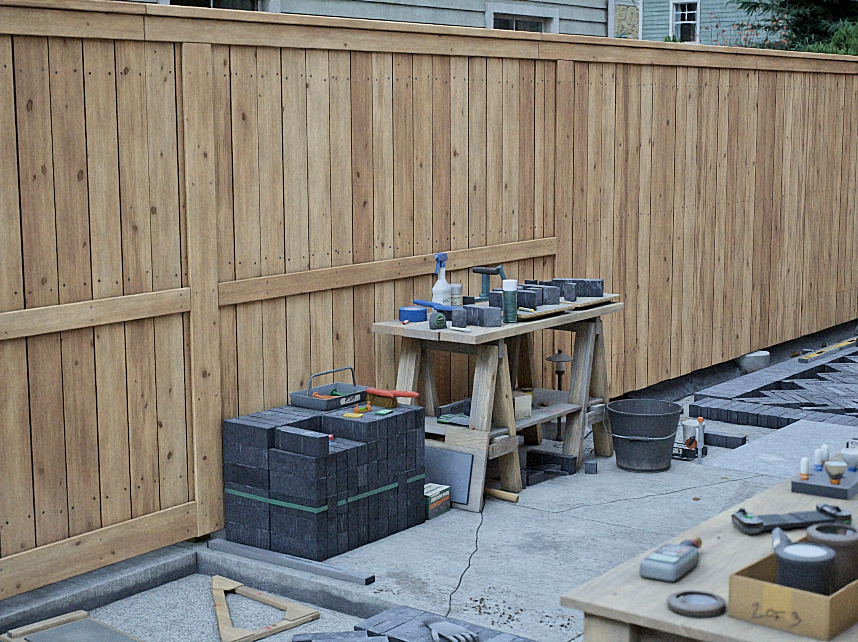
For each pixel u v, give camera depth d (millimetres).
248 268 5527
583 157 7453
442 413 6277
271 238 5616
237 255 5472
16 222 4646
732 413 7849
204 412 5380
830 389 8407
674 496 6105
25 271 4689
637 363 8126
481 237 6772
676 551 2470
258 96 5489
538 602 4801
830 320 10440
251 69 5445
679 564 2417
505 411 6049
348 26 5826
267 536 5359
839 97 10202
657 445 6452
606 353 7828
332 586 4972
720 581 2417
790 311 9830
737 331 9166
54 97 4723
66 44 4744
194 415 5342
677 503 5997
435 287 6260
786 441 7097
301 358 5819
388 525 5542
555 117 7202
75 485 4937
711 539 2652
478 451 5878
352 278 6008
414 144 6295
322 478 5196
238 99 5403
